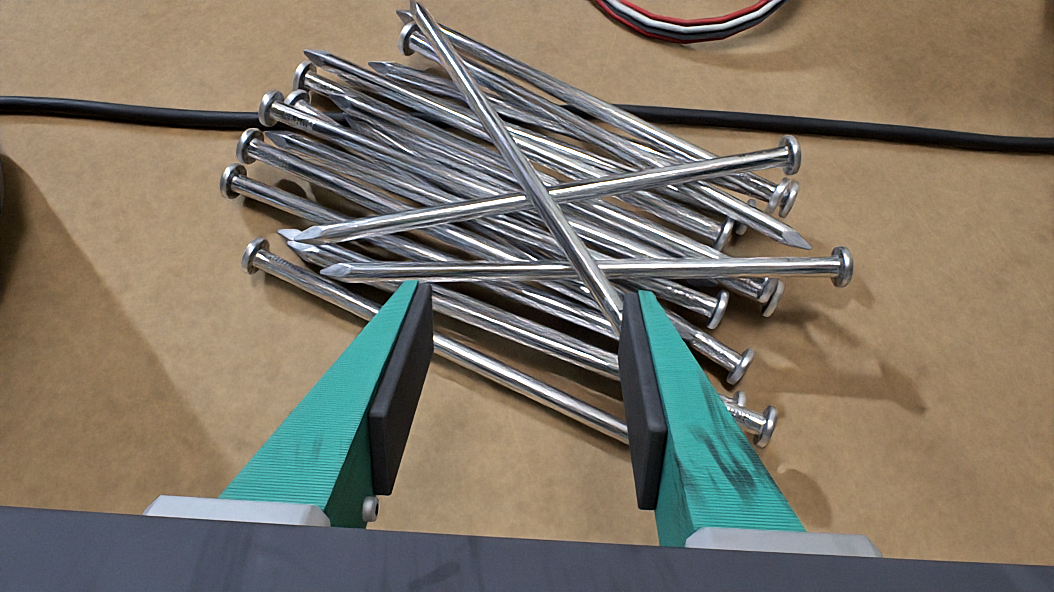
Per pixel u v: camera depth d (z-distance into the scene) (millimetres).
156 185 158
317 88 162
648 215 161
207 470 136
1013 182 168
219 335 146
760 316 153
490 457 139
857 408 146
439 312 150
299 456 69
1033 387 149
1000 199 166
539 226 159
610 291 125
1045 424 147
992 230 163
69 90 167
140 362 143
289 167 150
